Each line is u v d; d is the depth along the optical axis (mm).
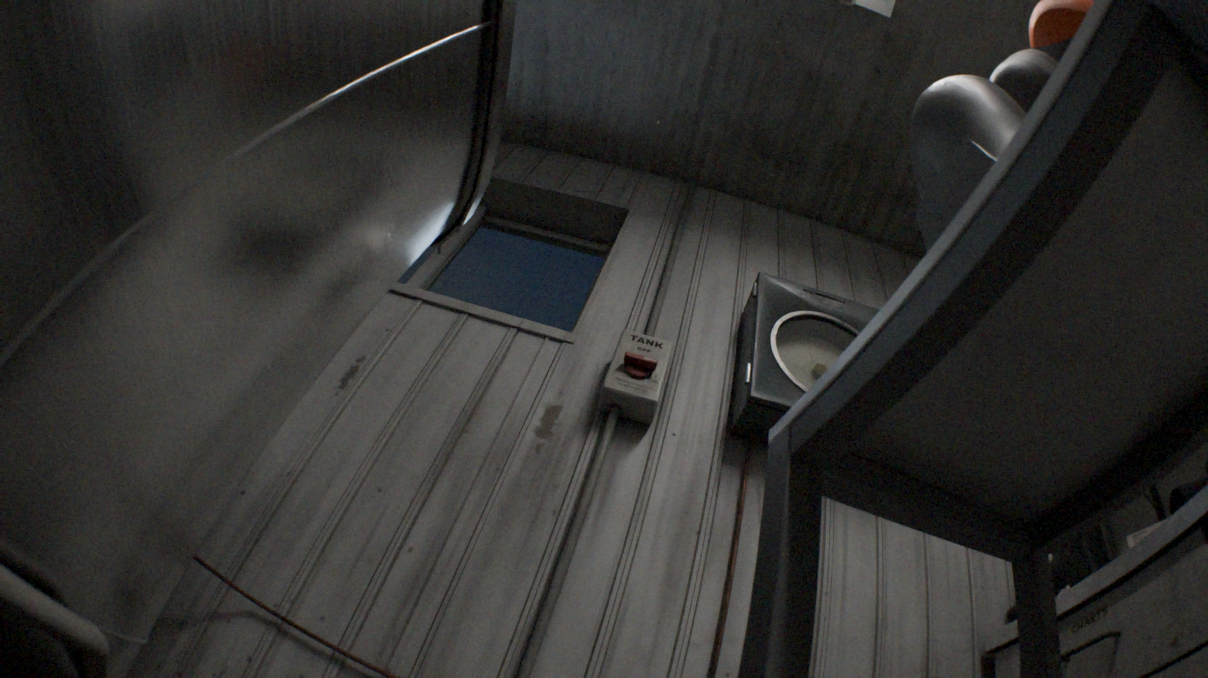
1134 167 183
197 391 253
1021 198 207
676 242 1432
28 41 88
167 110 175
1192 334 218
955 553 843
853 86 1367
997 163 232
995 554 400
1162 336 232
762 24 1333
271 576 685
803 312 1120
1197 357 224
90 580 171
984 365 309
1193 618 262
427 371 1038
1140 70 131
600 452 928
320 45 263
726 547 843
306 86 267
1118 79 141
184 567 286
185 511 264
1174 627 288
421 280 1399
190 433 254
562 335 1151
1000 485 380
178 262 214
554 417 1005
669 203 1636
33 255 123
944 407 344
